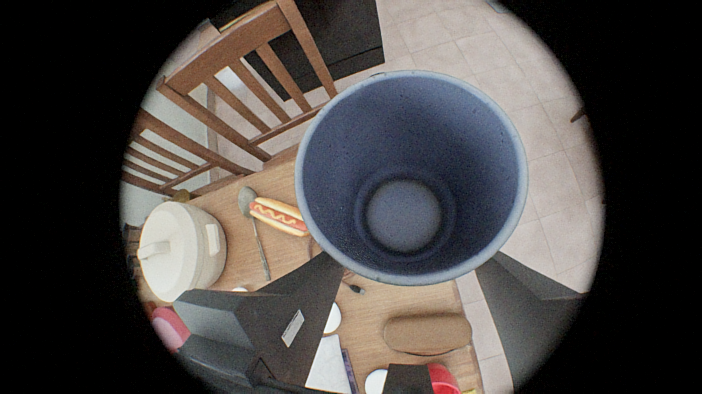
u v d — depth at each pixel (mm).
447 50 1265
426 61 1282
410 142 131
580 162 1003
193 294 58
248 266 482
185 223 408
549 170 1039
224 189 531
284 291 78
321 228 78
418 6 1367
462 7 1296
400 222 164
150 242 412
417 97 95
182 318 60
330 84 627
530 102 1111
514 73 1154
